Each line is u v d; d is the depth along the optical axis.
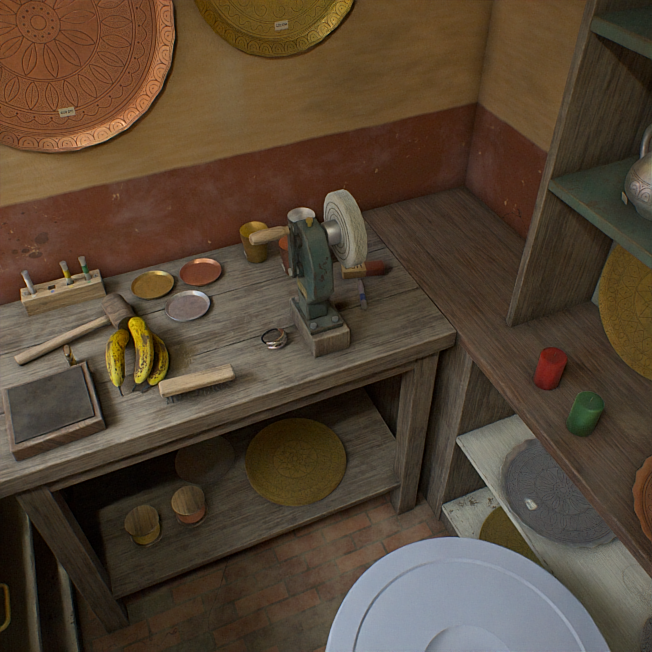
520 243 1.627
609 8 0.950
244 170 1.523
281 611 1.746
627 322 1.304
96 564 1.509
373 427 1.972
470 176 1.800
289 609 1.750
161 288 1.519
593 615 1.297
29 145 1.269
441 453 1.756
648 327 1.260
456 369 1.518
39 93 1.227
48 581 1.719
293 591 1.786
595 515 1.455
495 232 1.664
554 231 1.243
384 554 1.860
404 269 1.560
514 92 1.517
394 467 1.839
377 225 1.698
